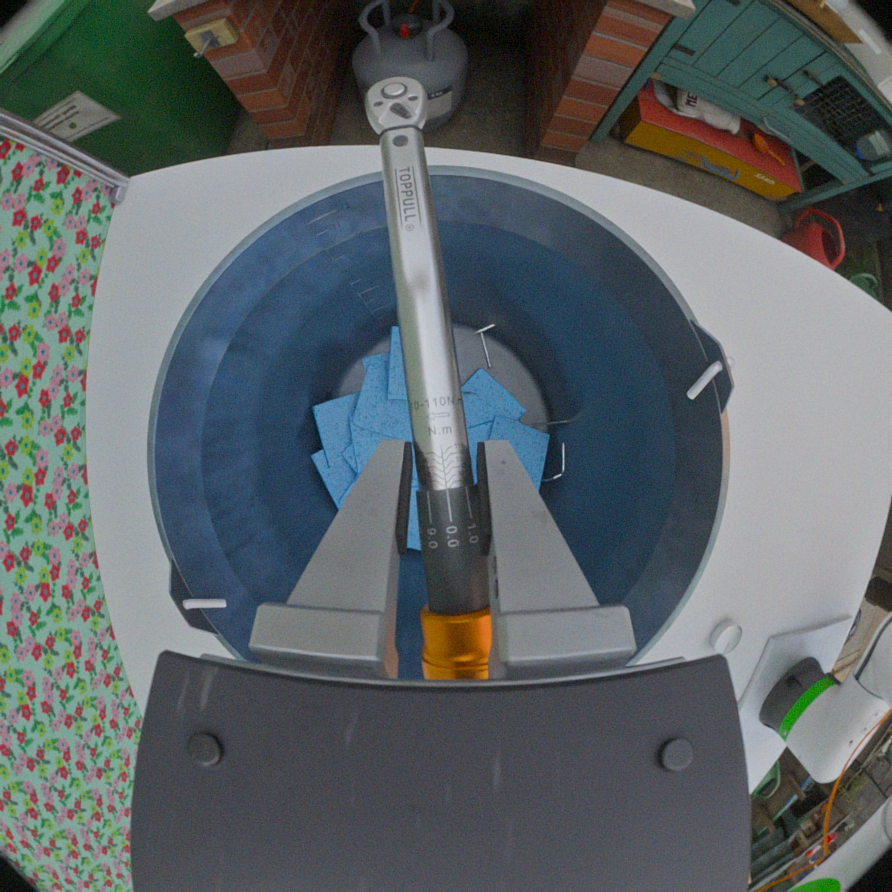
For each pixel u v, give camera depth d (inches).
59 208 11.47
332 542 3.70
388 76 30.15
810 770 12.08
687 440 9.07
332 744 2.05
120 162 31.25
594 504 13.13
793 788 42.57
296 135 33.59
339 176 15.85
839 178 26.17
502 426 16.30
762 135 33.14
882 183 22.97
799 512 18.14
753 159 33.87
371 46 28.41
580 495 14.10
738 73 19.58
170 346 7.71
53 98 13.15
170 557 8.35
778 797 46.41
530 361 16.24
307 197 7.35
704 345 7.71
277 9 18.42
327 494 16.10
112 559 18.22
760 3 8.55
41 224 10.65
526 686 2.37
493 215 8.40
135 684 19.48
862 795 38.86
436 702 2.28
